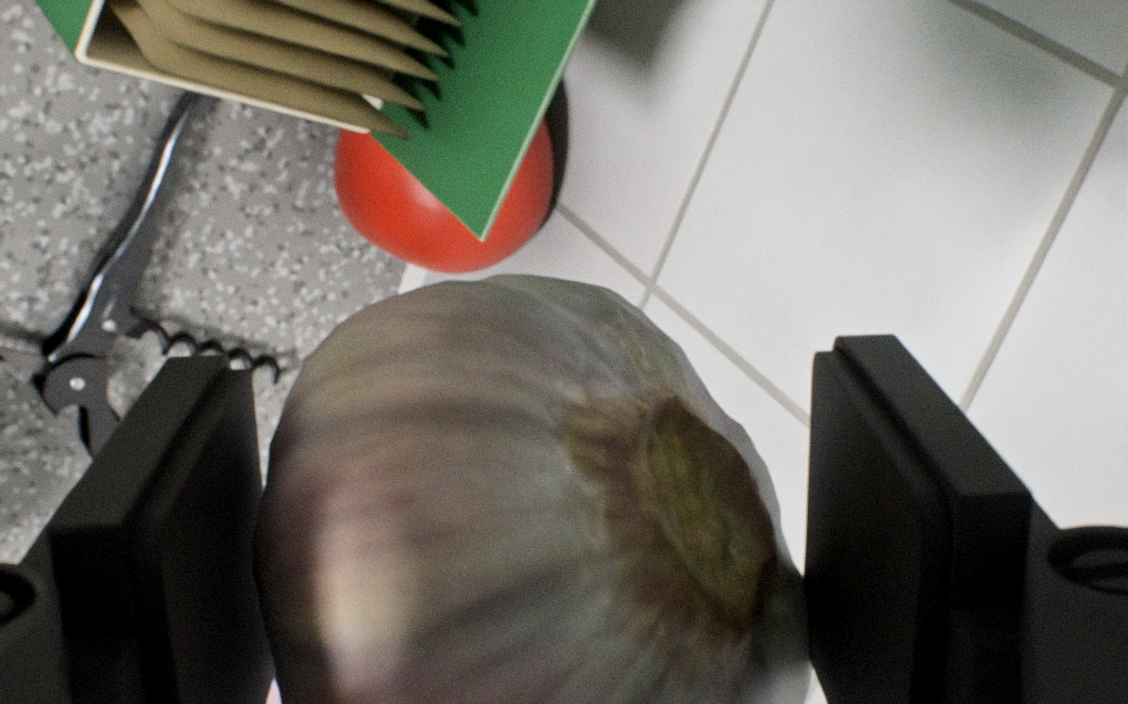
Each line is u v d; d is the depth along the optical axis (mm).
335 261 442
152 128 384
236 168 405
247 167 407
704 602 113
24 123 363
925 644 95
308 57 296
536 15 291
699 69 363
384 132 305
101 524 89
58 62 359
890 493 101
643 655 110
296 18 291
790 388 335
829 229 327
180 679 95
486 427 106
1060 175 279
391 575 102
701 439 123
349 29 303
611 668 108
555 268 405
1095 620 79
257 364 443
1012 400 287
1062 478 276
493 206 294
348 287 450
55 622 82
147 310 414
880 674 105
